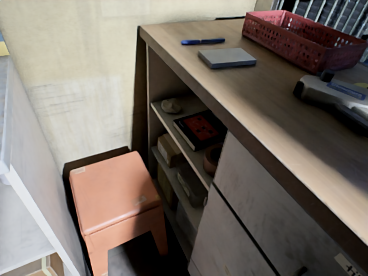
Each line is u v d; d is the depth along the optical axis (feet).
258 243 1.499
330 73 1.548
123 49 2.617
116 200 2.592
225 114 1.451
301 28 2.468
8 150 1.353
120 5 2.321
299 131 1.319
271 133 1.282
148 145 3.693
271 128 1.316
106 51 2.543
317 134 1.313
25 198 1.541
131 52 2.682
